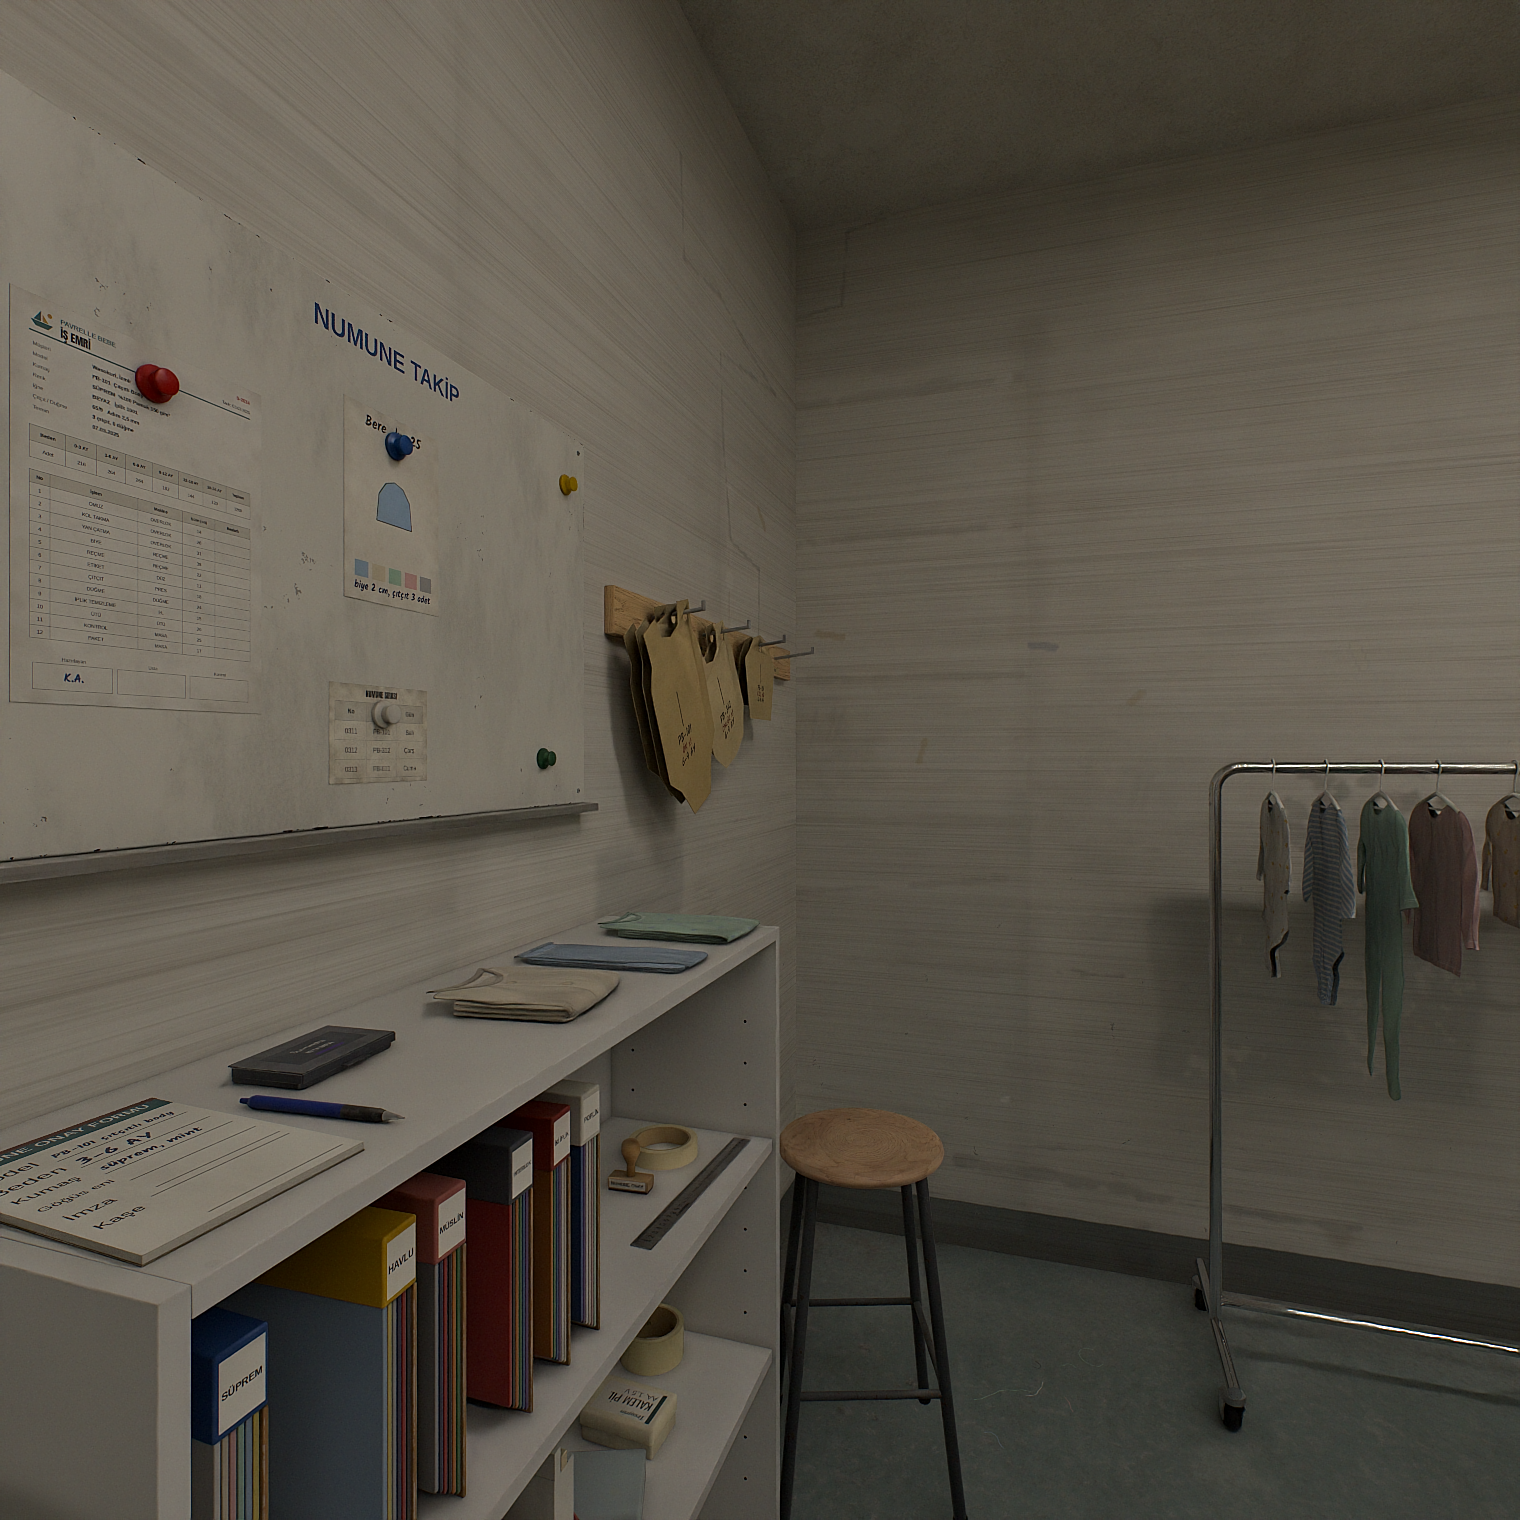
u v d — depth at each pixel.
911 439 2.436
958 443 2.396
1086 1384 1.867
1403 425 2.075
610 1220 1.126
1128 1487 1.605
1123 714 2.266
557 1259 0.841
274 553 0.848
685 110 1.799
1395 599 2.080
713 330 1.942
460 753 1.110
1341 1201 2.113
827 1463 1.660
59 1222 0.497
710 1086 1.397
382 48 0.997
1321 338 2.128
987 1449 1.693
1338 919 1.776
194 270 0.770
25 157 0.645
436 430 1.068
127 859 0.689
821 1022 2.515
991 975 2.368
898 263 2.448
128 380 0.715
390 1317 0.632
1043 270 2.328
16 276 0.639
